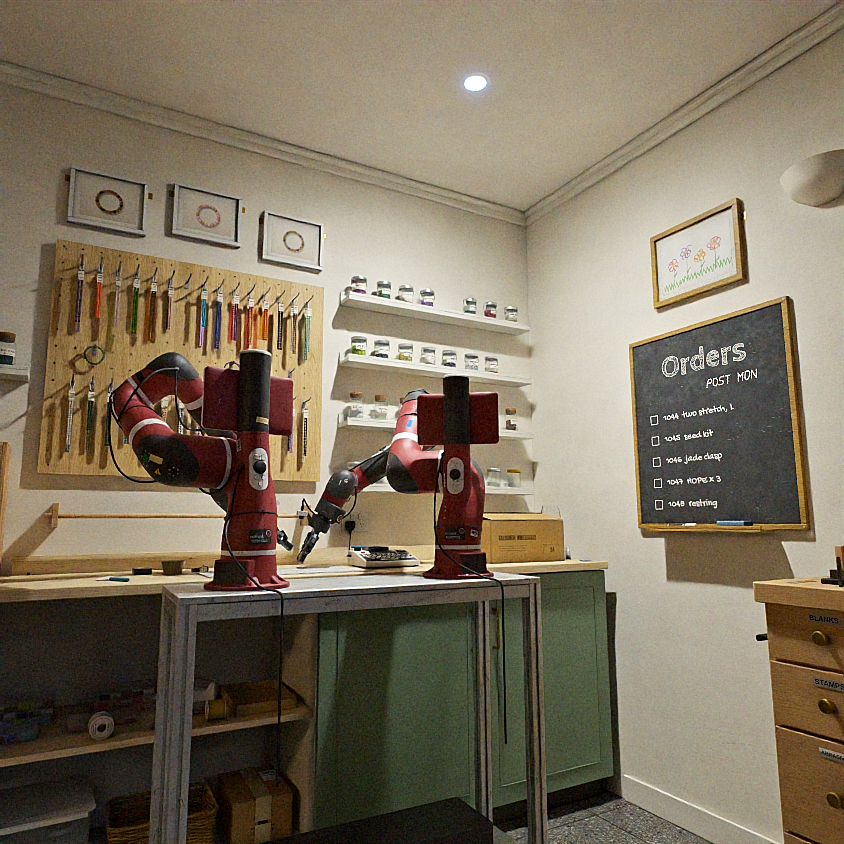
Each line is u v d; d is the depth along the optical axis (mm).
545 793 1775
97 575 2008
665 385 2437
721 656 2172
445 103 2396
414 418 2210
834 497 1891
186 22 2002
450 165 2815
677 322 2427
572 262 2966
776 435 2043
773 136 2139
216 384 1649
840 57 1965
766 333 2097
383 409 2653
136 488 2237
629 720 2494
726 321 2228
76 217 2247
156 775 1579
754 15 1983
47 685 2026
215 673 2274
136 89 2311
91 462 2156
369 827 1729
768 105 2163
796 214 2051
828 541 1897
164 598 1640
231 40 2077
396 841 1653
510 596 1809
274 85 2293
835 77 1974
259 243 2576
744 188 2219
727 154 2288
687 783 2252
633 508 2550
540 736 1793
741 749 2087
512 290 3194
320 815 1908
